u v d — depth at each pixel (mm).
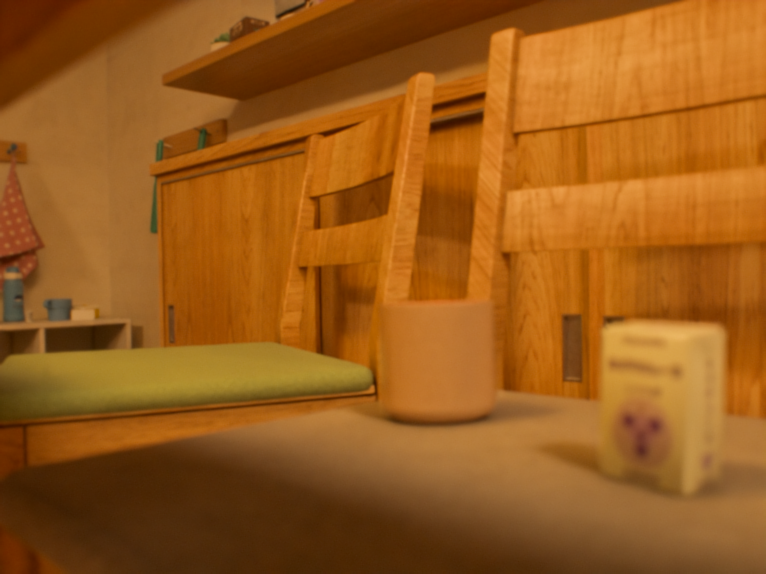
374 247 951
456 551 247
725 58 578
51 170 2457
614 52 649
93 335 2546
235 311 1537
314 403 804
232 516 294
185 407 736
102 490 337
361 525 277
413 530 269
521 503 293
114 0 188
